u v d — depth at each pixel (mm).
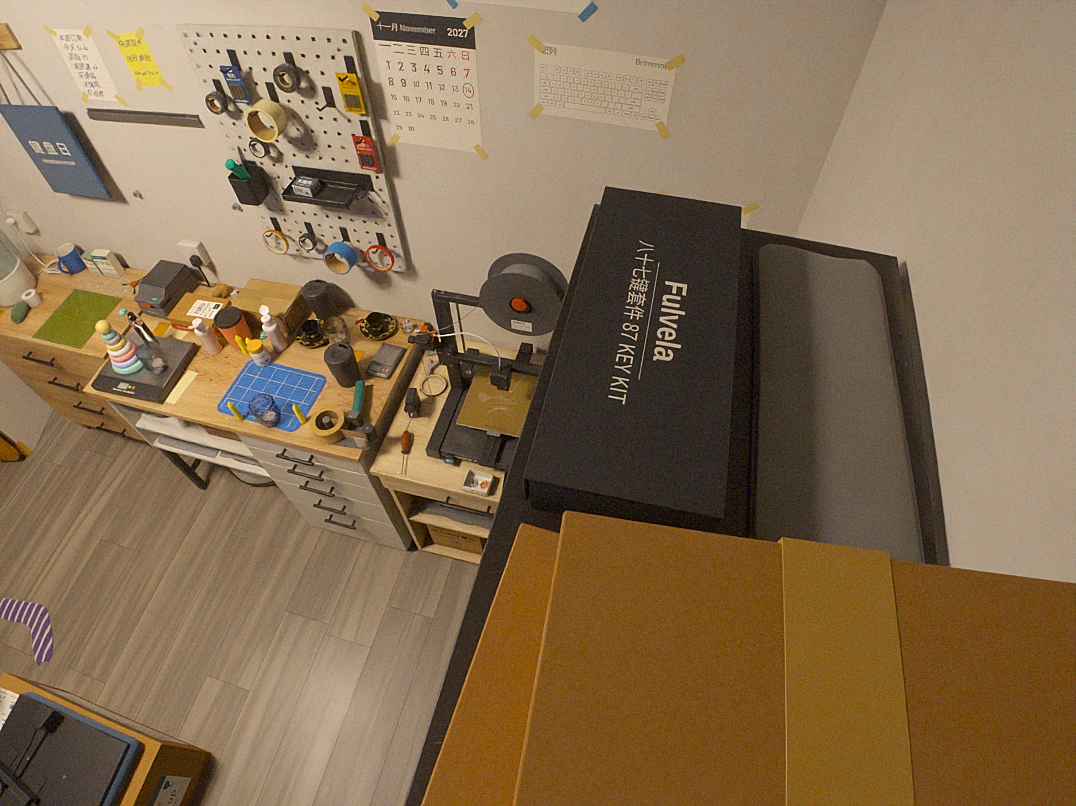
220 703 2041
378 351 1910
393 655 2151
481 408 1763
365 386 1855
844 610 237
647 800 200
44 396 2422
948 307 602
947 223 634
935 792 198
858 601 239
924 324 652
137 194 1833
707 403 531
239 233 1896
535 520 529
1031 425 433
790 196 1328
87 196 1919
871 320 651
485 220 1612
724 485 485
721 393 537
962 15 659
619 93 1235
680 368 553
